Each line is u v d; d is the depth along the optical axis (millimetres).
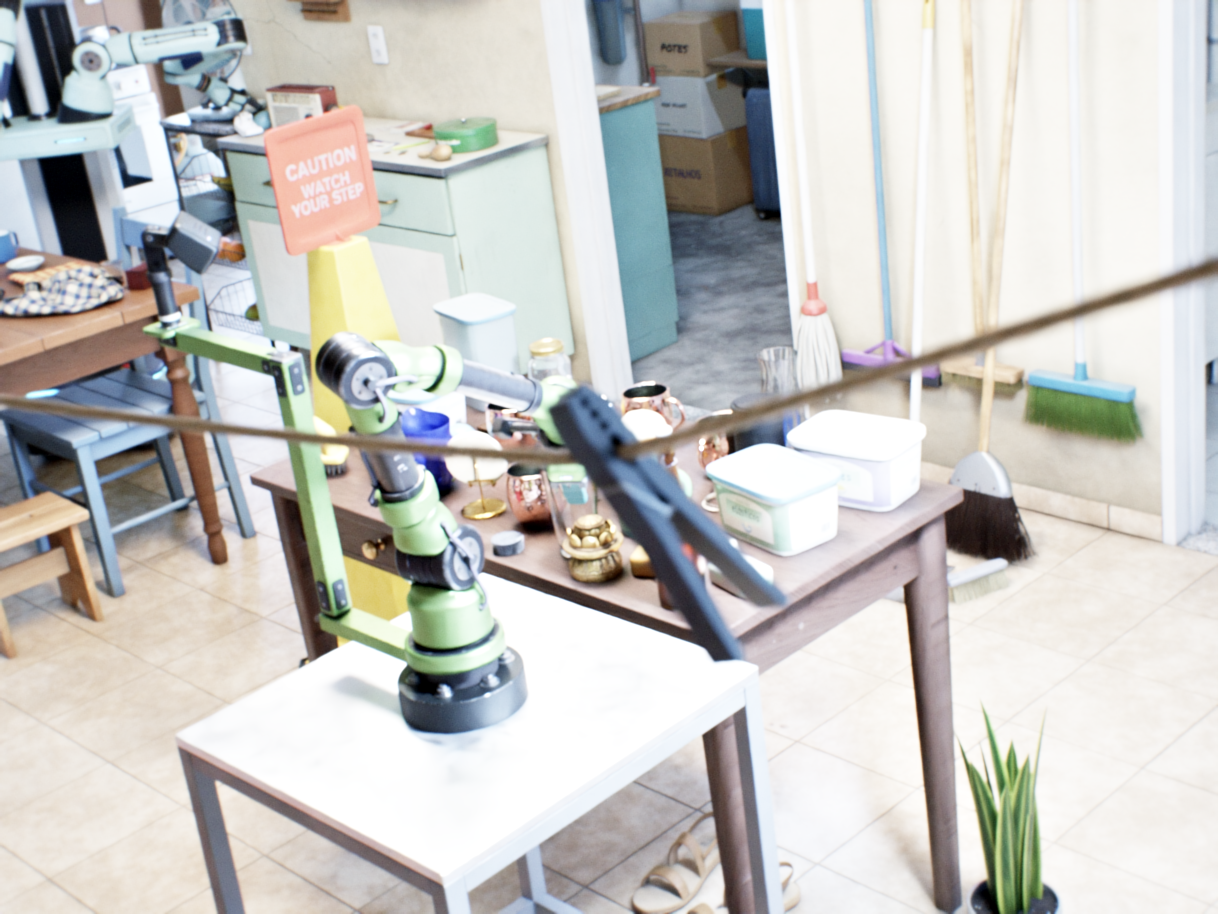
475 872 2063
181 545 4997
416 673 2350
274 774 2271
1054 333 4292
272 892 3394
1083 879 3130
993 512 4242
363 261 3694
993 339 318
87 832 3675
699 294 6587
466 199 5188
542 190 5384
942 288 4486
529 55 5292
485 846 2065
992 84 4177
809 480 2656
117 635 4514
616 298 5565
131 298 4524
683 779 3573
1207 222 4837
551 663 2450
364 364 2072
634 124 5780
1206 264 281
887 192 4506
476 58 5469
